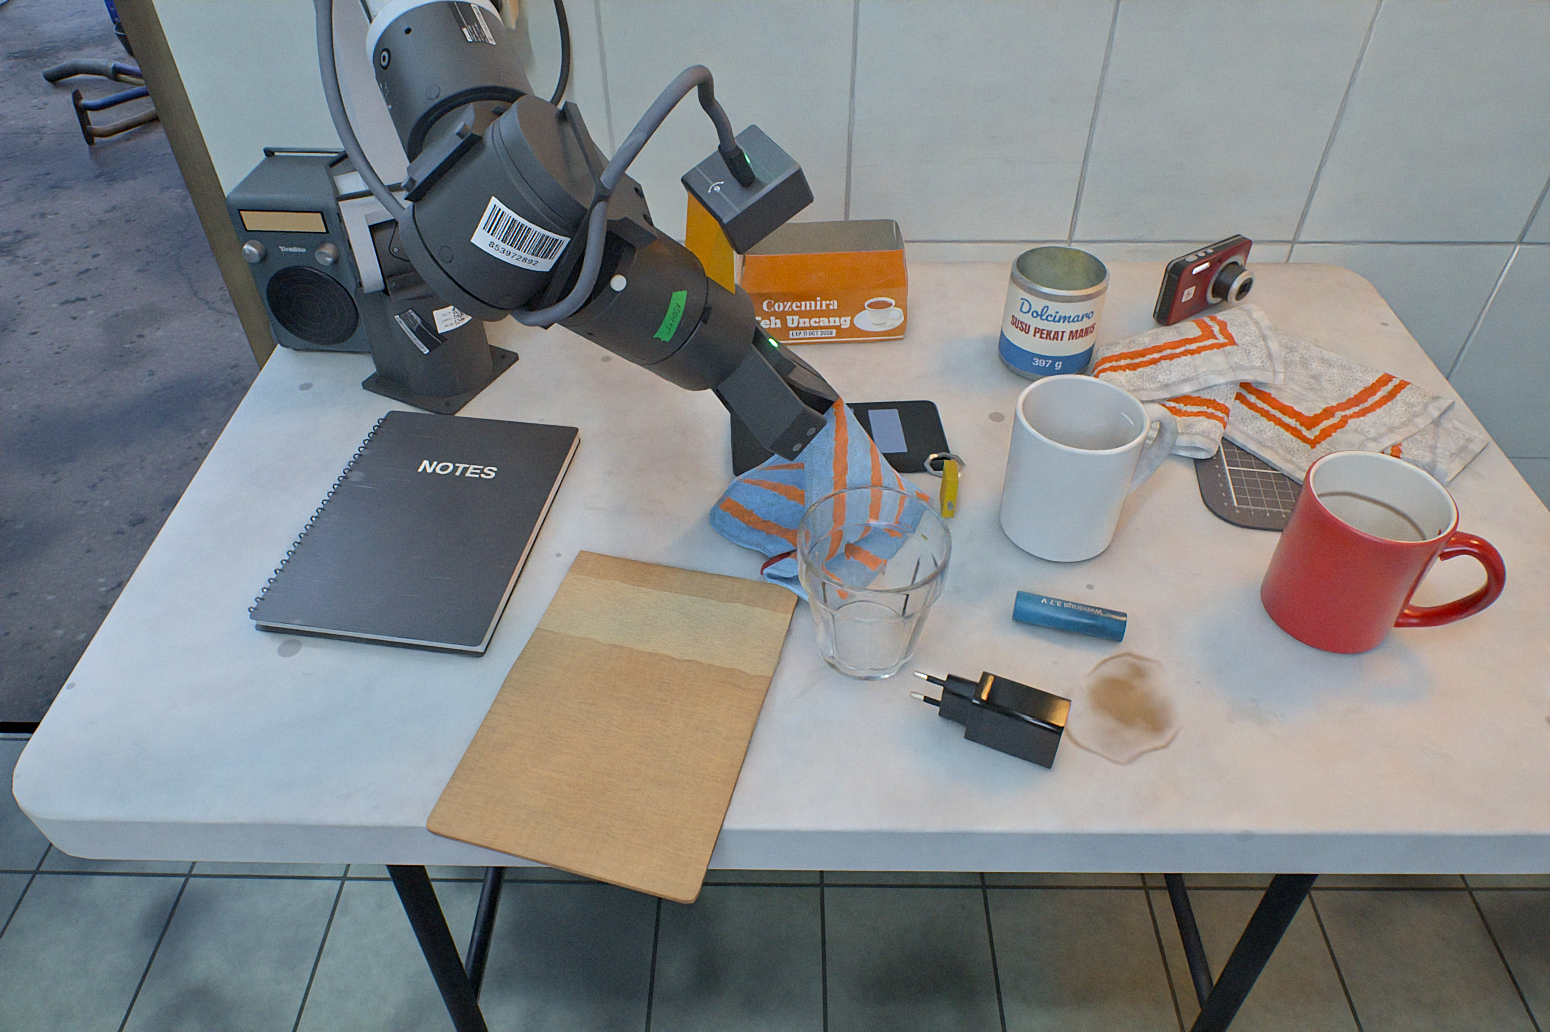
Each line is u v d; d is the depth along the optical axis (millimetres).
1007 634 635
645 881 517
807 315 846
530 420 796
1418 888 1286
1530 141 876
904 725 588
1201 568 674
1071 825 540
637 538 700
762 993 1204
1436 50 828
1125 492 650
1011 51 837
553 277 414
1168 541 692
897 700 600
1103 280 779
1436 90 849
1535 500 718
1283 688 603
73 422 2012
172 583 674
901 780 561
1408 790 553
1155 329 829
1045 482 638
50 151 2938
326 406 812
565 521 713
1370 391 785
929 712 594
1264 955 830
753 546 681
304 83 863
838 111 872
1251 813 544
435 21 410
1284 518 703
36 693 1532
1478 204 916
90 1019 1187
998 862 561
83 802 556
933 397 811
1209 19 817
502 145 381
